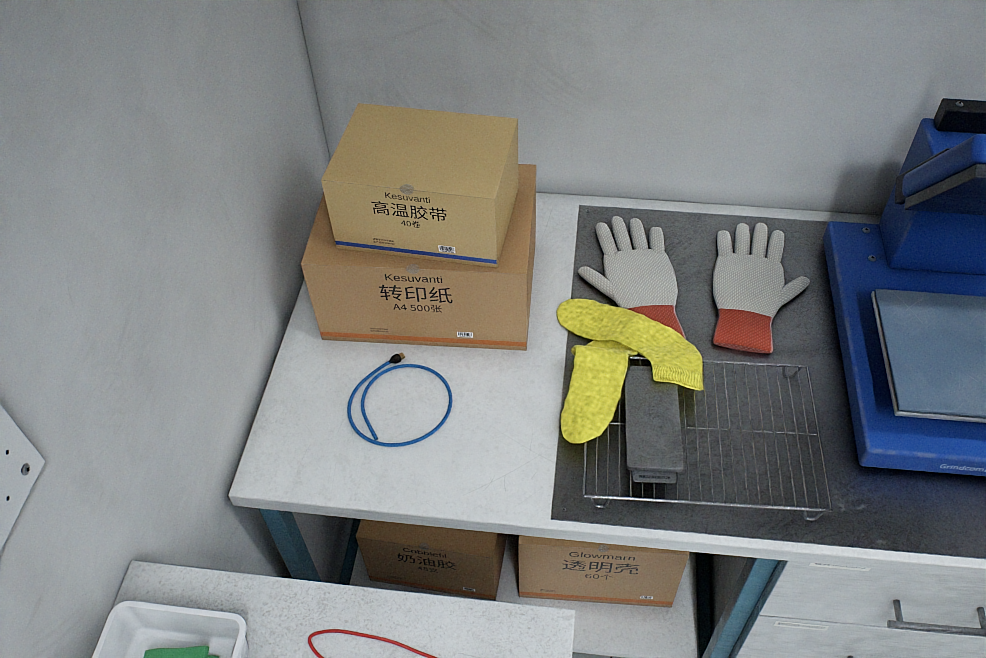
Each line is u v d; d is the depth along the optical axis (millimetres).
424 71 1330
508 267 1152
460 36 1276
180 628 837
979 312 1141
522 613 855
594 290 1336
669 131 1360
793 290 1306
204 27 977
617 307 1294
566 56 1281
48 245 724
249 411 1210
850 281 1268
